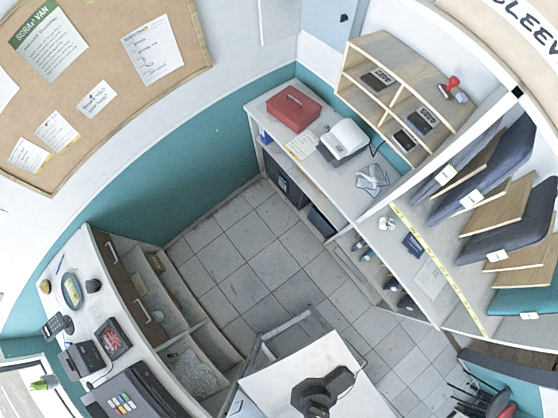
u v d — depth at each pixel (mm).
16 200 422
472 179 405
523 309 332
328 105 1038
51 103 358
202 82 757
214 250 1732
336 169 944
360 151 934
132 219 1111
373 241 864
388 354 1509
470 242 518
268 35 722
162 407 536
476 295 508
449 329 699
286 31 751
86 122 509
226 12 546
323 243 1619
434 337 1532
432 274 825
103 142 616
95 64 392
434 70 467
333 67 827
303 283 1675
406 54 479
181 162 1067
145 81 569
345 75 589
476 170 387
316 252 1740
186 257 1711
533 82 138
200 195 1472
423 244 568
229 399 866
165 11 411
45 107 348
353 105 669
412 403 1351
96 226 908
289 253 1736
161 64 560
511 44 134
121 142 700
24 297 665
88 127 528
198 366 1021
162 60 550
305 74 1008
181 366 1015
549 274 299
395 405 1359
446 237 557
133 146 762
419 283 816
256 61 838
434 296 799
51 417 935
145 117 700
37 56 223
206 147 1115
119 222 1038
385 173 935
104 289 738
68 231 759
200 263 1702
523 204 340
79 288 724
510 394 760
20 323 695
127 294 825
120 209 973
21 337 747
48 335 526
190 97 780
